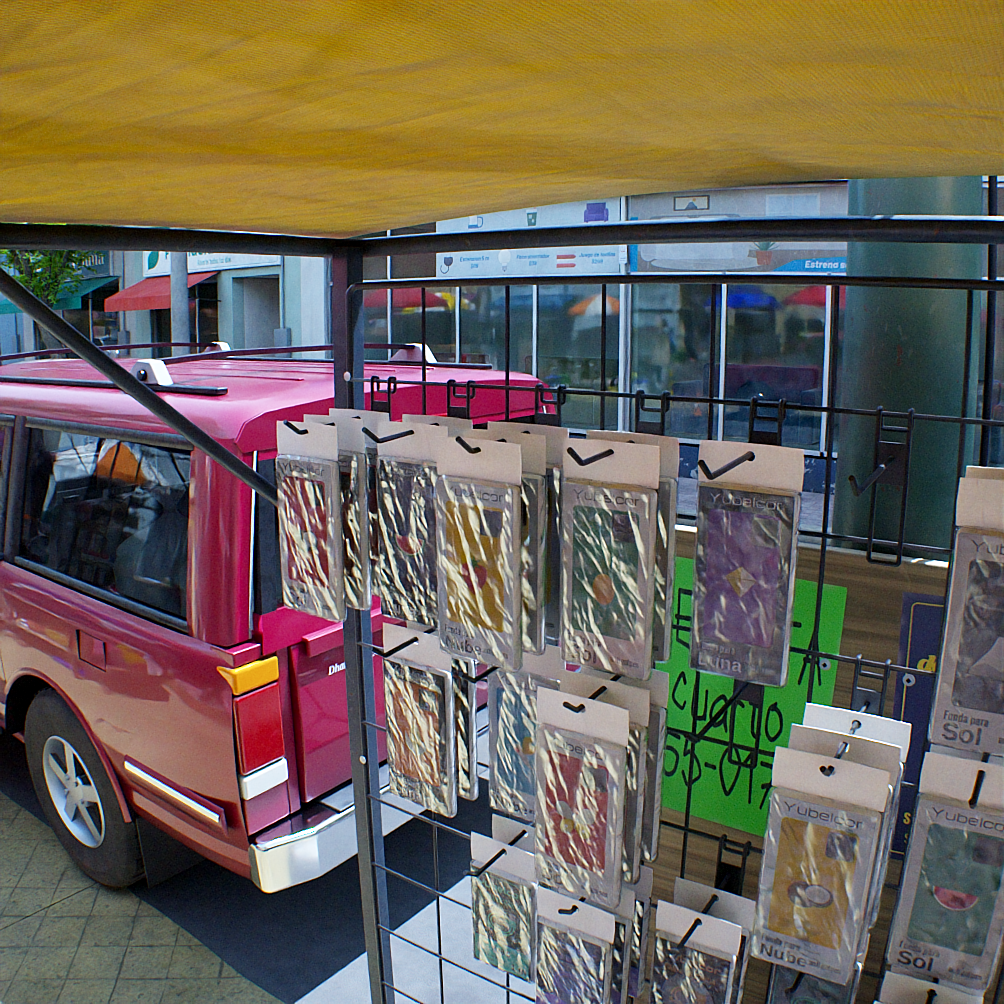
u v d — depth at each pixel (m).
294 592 0.877
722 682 0.867
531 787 0.835
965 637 0.558
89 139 0.419
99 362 0.717
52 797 2.868
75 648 2.484
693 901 0.756
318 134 0.455
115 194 0.595
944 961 0.588
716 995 0.707
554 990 0.764
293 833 2.209
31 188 0.536
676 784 0.913
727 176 0.672
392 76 0.354
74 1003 2.224
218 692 2.111
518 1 0.272
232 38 0.289
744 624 0.689
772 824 0.618
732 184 0.719
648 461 0.682
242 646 2.135
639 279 0.743
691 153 0.565
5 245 0.649
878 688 0.777
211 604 2.146
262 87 0.353
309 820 2.274
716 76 0.366
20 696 2.947
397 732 0.875
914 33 0.288
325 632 2.301
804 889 0.610
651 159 0.587
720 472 0.618
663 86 0.386
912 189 0.723
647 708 0.714
